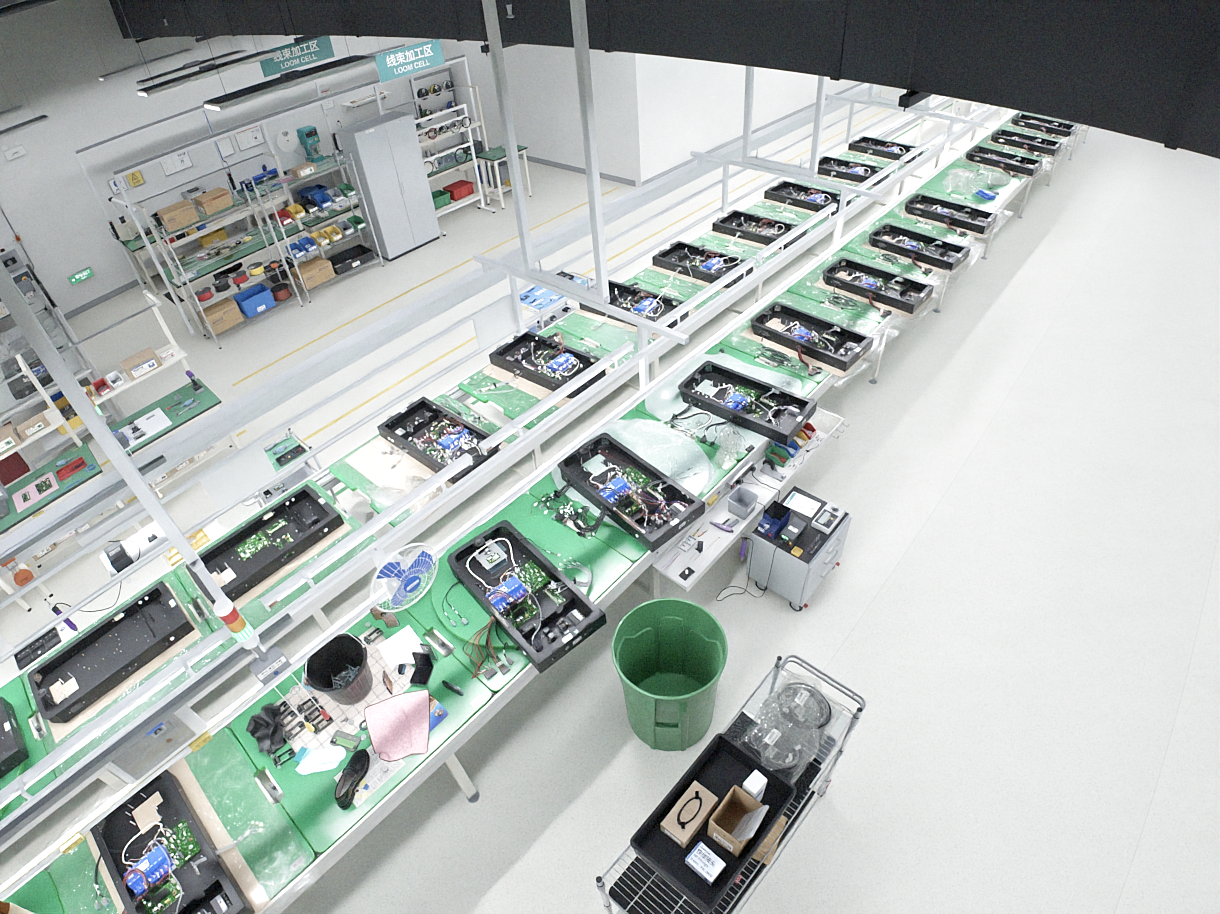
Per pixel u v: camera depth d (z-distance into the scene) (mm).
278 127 10039
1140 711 3693
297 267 8061
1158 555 4524
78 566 5262
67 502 3121
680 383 5008
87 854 2787
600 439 4590
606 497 4205
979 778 3545
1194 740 3505
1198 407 5683
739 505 4231
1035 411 5813
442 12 3676
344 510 4435
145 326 8407
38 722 3464
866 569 4703
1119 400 5840
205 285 7922
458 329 7567
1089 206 9098
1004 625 4256
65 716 3294
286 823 2906
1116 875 3052
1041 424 5679
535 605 3695
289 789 3029
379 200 8501
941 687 3984
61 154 7939
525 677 3483
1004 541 4771
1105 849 3158
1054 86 1944
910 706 3916
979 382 6179
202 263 7911
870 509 5118
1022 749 3633
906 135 11693
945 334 6811
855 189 4938
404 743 3180
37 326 1804
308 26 4707
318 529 4174
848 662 4179
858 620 4401
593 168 3303
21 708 3388
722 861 2435
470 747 3954
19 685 3504
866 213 9163
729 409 4740
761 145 6424
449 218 10063
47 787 2083
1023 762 3576
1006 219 8835
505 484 5634
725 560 4870
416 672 3460
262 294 7926
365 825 2940
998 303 7206
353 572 4078
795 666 4193
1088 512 4894
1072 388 6017
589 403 5214
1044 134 9255
